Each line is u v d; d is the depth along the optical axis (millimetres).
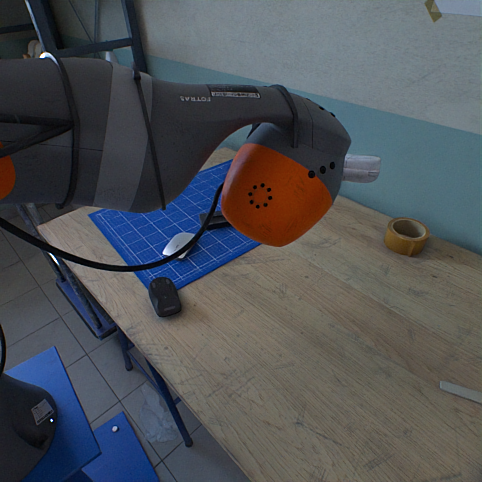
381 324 698
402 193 939
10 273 1953
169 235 941
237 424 558
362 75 865
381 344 662
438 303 734
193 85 326
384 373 617
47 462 680
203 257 868
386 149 912
